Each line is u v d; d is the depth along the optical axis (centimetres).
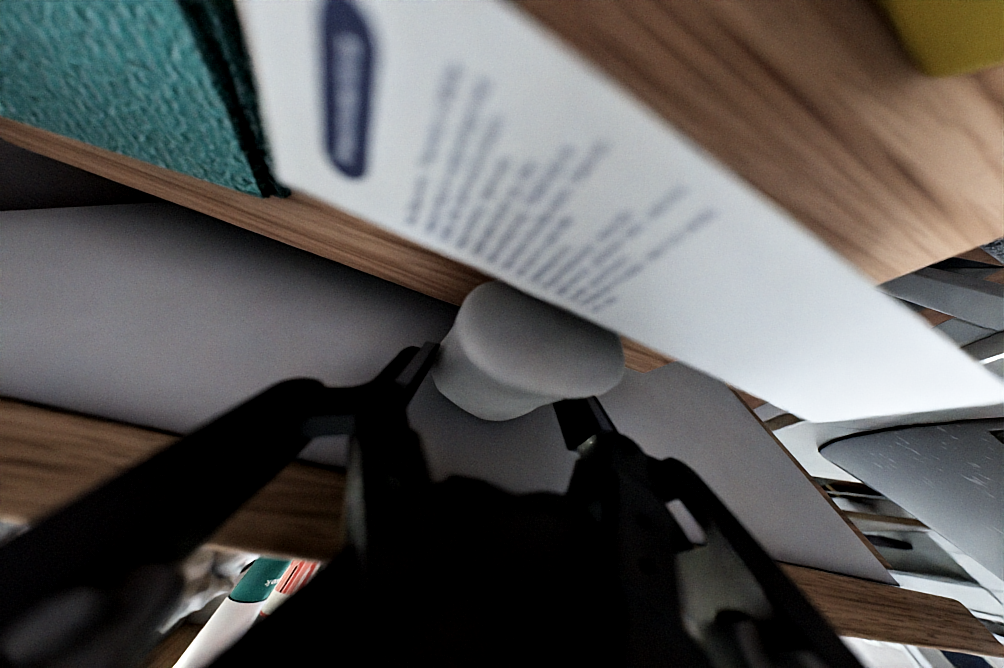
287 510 6.5
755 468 17.5
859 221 7.3
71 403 6.9
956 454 19.9
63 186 12.6
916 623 11.7
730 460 17.1
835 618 10.2
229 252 13.8
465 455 10.2
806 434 26.8
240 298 11.8
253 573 13.4
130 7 5.3
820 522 15.7
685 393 22.3
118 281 10.1
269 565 13.7
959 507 19.7
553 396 6.4
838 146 6.1
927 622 12.0
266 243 15.6
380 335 13.4
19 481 5.3
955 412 19.5
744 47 5.2
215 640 11.5
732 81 5.6
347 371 11.0
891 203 6.9
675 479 6.8
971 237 7.2
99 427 6.3
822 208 7.2
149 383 8.0
